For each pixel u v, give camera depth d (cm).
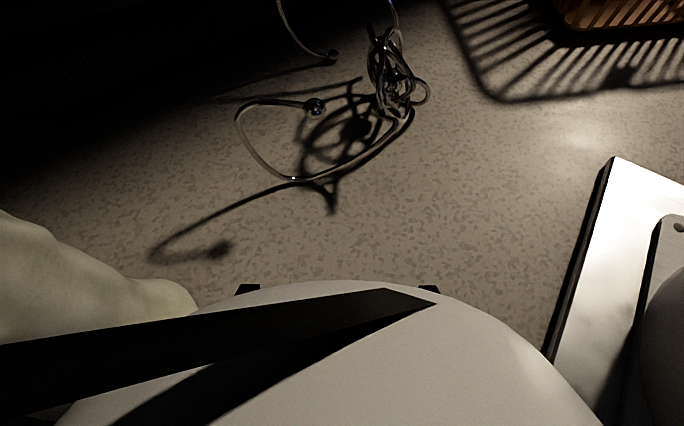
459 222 20.1
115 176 20.6
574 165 22.4
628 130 24.0
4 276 8.2
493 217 20.4
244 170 21.2
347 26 28.0
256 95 24.1
